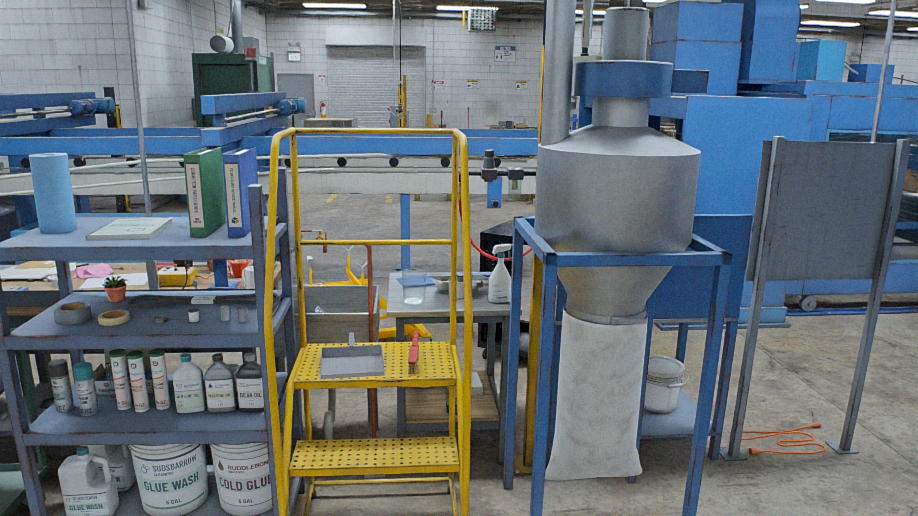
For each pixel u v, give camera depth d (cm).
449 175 522.3
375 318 290.5
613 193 206.9
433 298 304.5
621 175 205.0
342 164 513.8
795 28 552.3
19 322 283.8
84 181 498.2
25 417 224.6
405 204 526.5
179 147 499.0
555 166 217.7
